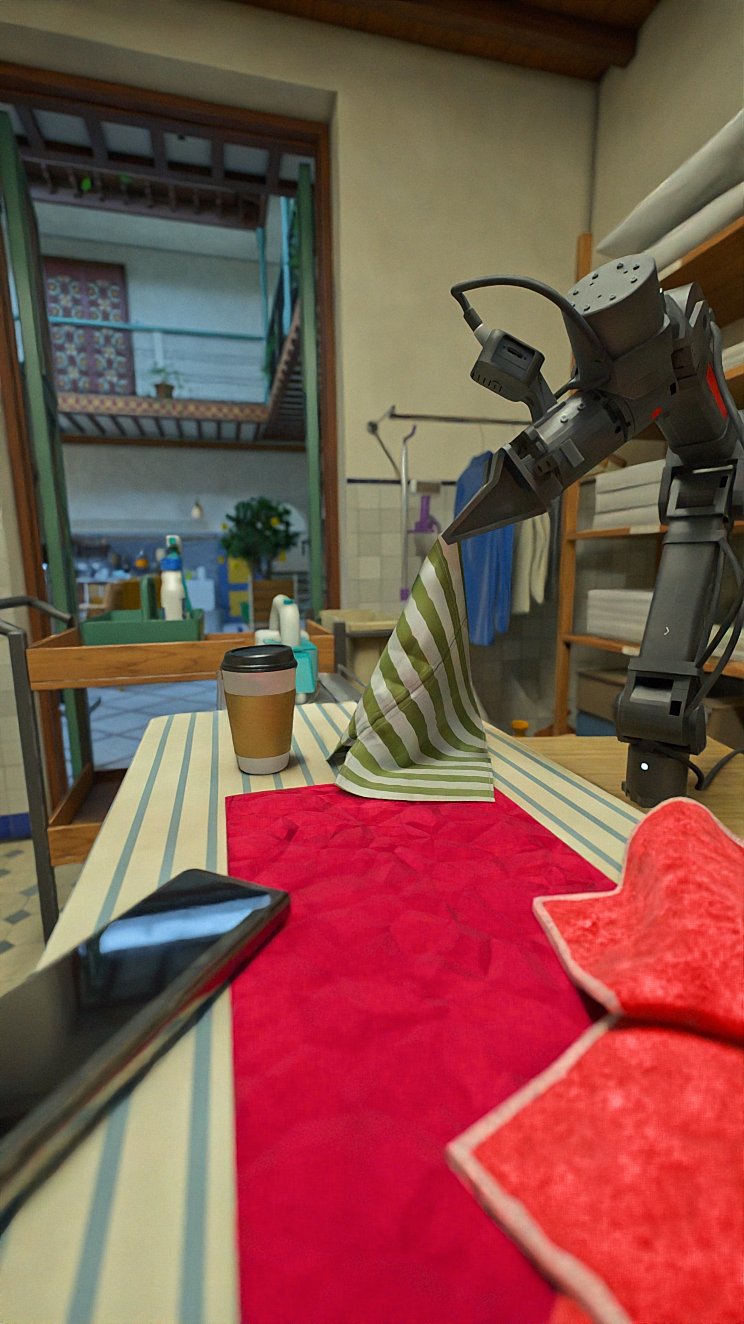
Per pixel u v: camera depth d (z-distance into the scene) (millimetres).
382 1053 208
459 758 519
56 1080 185
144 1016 210
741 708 1466
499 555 2087
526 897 303
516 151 2343
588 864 334
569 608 2048
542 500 432
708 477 639
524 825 384
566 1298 137
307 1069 202
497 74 2278
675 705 591
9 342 2186
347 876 325
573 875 322
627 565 2338
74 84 2079
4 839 2271
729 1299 128
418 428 2426
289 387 7463
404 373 2374
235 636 1480
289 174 3476
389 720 477
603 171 2368
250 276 9968
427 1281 144
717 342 476
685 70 1963
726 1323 124
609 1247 140
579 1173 159
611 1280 133
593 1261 137
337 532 2571
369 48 2152
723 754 783
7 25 1897
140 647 1048
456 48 2209
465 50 2218
